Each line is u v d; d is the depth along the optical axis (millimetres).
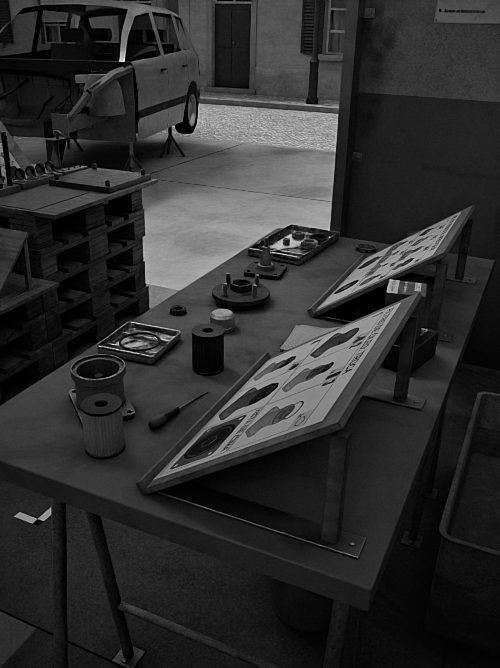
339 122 2869
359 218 3108
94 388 1086
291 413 879
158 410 1141
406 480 980
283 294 1649
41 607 1783
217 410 1119
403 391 1173
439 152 2843
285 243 2027
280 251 1944
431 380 1263
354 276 1683
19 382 2897
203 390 1208
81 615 1763
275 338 1416
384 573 1929
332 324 1490
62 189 3051
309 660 1654
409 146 2886
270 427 872
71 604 1796
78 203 2834
